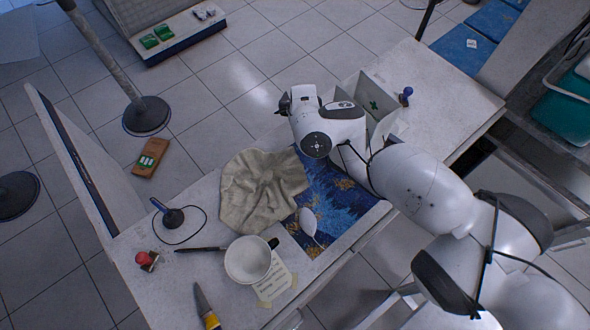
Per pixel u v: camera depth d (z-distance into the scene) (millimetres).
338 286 1658
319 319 1585
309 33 2563
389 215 909
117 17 2157
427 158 497
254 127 2129
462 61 1858
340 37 2543
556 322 379
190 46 2486
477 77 1119
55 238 1770
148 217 882
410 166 492
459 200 439
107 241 929
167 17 2442
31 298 1624
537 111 1067
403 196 485
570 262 1720
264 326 824
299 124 705
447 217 442
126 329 1560
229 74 2351
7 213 1809
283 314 787
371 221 879
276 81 2321
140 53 2243
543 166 1300
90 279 1669
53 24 2603
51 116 1194
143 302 779
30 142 2066
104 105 2211
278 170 928
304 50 2472
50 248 1744
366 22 2629
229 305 777
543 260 1725
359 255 1734
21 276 1674
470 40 1939
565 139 1056
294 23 2619
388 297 1513
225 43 2505
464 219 451
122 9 2168
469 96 1090
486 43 1930
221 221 873
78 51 2458
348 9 2706
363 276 1682
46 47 2477
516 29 927
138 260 760
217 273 812
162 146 2014
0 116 2163
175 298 784
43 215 1833
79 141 1347
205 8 2476
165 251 838
